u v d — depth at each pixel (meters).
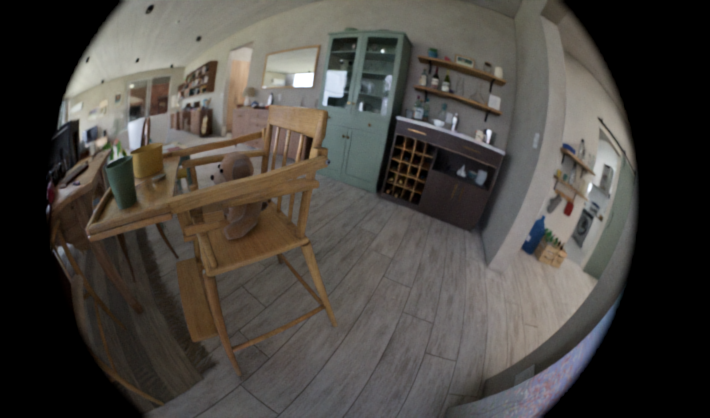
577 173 0.997
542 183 0.859
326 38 2.196
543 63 0.555
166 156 0.452
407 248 1.463
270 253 0.479
